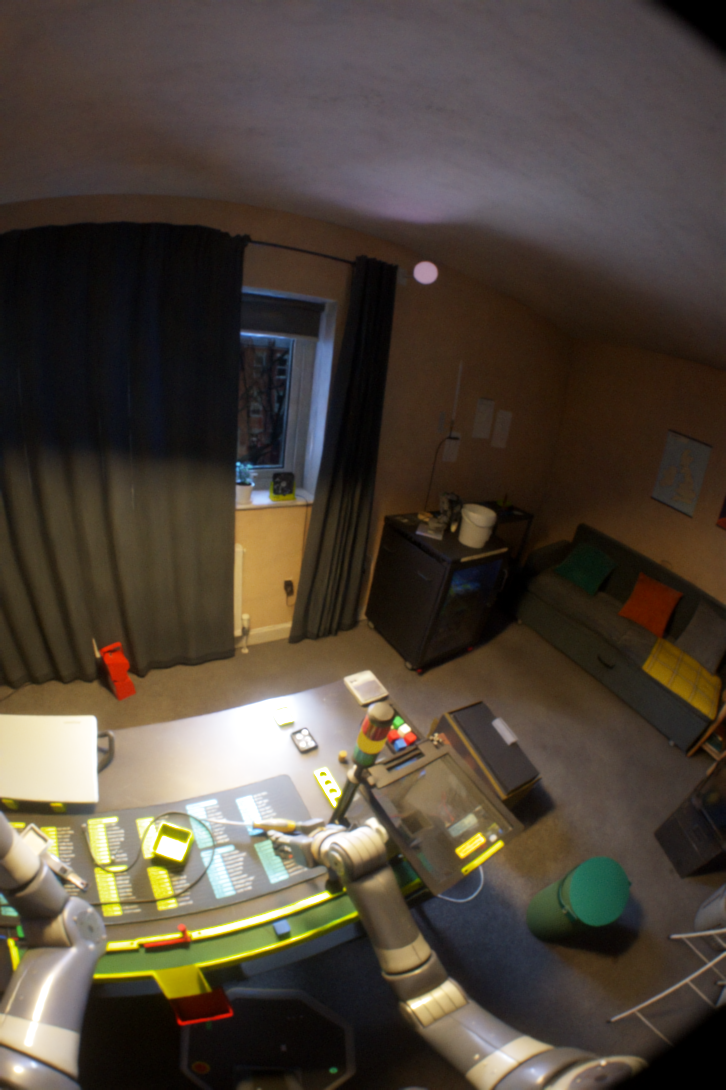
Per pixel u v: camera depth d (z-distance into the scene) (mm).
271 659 2240
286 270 1510
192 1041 268
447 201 1020
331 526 2067
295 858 450
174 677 2002
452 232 1308
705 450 1599
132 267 1157
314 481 2117
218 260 1260
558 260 1204
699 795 700
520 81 277
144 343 1295
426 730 1771
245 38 291
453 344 2053
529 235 1078
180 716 1752
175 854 580
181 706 1815
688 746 1156
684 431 1754
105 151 706
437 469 2411
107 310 1170
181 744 874
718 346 1040
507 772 1169
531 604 2514
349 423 1825
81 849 531
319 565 2206
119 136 637
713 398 1444
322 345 1865
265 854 614
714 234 354
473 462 2541
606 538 2434
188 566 1802
